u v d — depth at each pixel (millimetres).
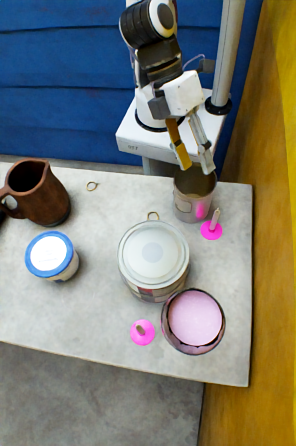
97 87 1417
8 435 1305
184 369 630
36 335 691
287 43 597
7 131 1860
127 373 1400
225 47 733
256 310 657
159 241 603
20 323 707
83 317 700
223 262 728
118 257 598
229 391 804
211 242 755
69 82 1406
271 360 507
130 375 1394
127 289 720
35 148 1976
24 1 1048
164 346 655
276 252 566
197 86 509
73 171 902
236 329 656
